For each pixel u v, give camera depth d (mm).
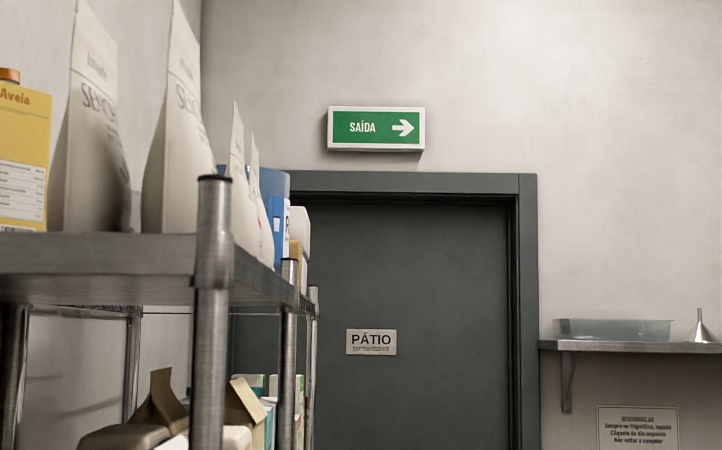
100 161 731
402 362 2994
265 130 2986
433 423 2968
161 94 2441
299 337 3006
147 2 2274
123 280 707
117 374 2037
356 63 3014
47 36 1560
